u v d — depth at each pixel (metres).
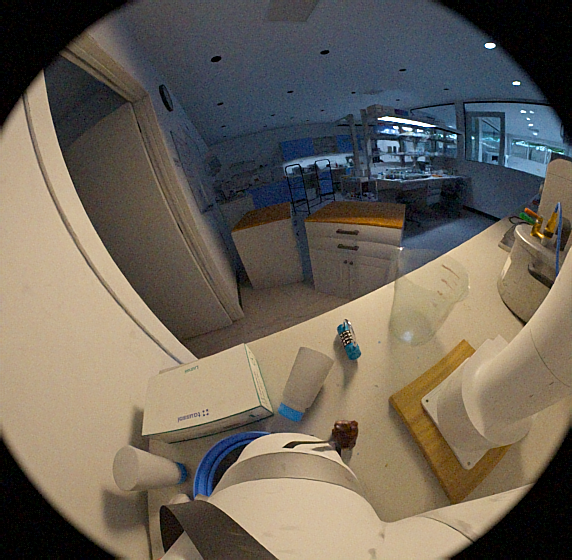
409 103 2.340
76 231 0.201
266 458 0.055
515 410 0.050
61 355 0.128
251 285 2.187
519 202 1.372
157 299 1.320
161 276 1.226
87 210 0.757
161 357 0.389
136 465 0.097
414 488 0.093
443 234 2.113
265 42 0.729
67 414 0.095
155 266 1.168
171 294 1.335
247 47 0.759
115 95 0.574
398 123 2.301
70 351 0.148
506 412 0.059
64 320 0.153
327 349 0.309
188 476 0.153
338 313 0.372
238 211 3.034
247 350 0.277
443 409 0.137
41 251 0.124
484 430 0.071
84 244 0.221
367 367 0.259
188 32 0.391
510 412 0.055
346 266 1.396
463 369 0.133
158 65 0.600
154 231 1.033
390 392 0.213
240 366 0.247
